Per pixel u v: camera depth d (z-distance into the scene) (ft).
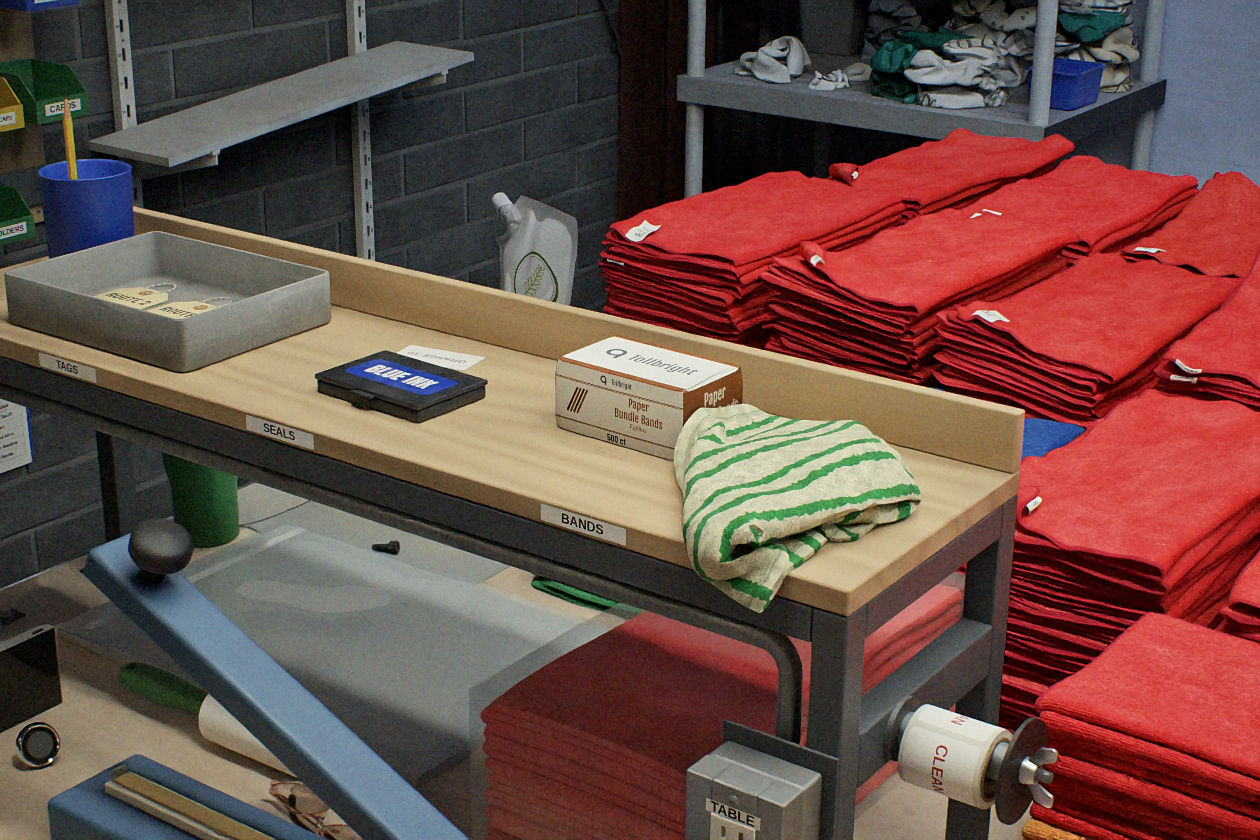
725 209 7.905
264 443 4.728
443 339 5.257
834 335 7.155
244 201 12.260
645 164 15.710
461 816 5.021
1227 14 13.867
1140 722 4.286
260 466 4.809
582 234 15.305
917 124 13.117
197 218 11.967
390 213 13.407
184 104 11.690
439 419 4.686
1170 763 4.218
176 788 4.758
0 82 10.129
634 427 4.479
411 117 13.375
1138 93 13.774
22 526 11.362
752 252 7.407
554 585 6.226
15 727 5.431
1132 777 4.300
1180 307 7.162
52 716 5.490
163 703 5.428
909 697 4.143
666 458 4.448
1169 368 6.401
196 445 4.888
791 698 4.001
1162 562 5.008
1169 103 14.306
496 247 14.454
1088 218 8.249
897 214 8.267
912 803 5.095
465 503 4.375
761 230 7.718
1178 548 5.104
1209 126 14.178
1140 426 5.966
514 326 5.146
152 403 4.948
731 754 4.033
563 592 6.228
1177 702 4.371
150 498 12.146
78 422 5.182
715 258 7.399
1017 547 5.274
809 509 3.931
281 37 12.219
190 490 6.486
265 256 5.474
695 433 4.386
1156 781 4.272
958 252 7.511
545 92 14.530
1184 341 6.519
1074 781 4.397
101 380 5.042
